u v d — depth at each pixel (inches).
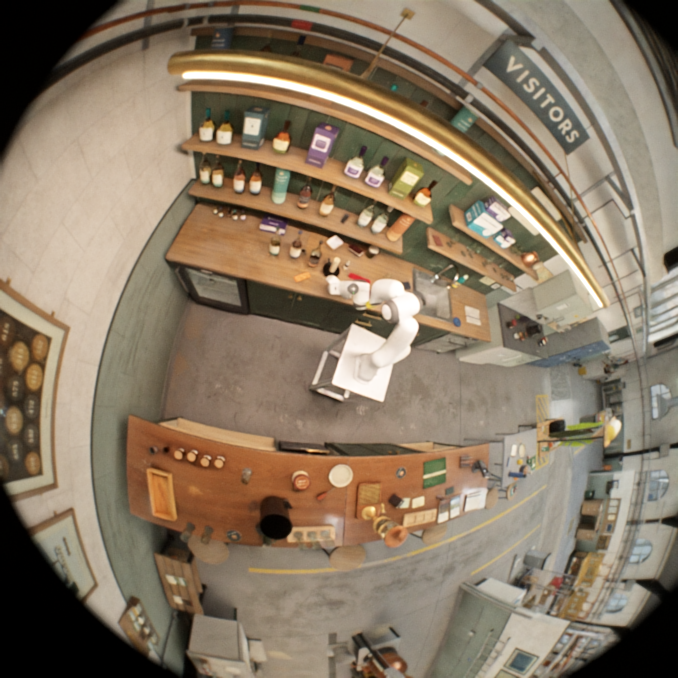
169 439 32.81
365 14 14.64
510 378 146.09
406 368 109.93
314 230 69.35
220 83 20.37
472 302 92.74
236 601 32.92
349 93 10.58
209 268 50.97
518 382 149.69
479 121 31.95
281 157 39.10
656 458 129.44
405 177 44.00
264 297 70.05
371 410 95.06
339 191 55.14
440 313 88.04
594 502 146.73
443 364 121.15
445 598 65.31
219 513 31.49
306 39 18.16
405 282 76.99
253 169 46.73
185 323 71.72
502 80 18.23
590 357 209.02
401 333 42.74
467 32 15.52
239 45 16.39
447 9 11.83
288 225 65.71
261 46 18.08
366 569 63.88
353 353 61.48
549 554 83.13
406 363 110.88
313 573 55.12
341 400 87.70
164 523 23.03
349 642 34.86
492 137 35.44
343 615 46.25
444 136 13.16
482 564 83.74
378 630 44.25
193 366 68.75
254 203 49.33
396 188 47.06
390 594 59.78
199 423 59.62
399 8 13.12
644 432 179.86
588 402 231.72
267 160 37.63
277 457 43.11
